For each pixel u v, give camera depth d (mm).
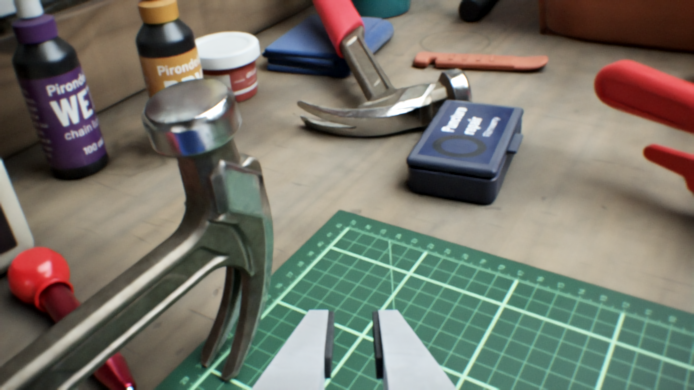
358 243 353
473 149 388
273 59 593
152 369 291
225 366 277
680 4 534
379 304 311
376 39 603
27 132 488
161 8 413
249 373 280
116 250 371
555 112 480
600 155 422
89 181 443
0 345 312
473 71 560
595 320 292
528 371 270
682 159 354
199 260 245
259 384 148
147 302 231
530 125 465
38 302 321
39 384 207
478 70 561
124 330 227
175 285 239
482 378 268
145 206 410
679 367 266
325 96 538
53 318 310
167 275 235
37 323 323
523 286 314
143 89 574
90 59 520
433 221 372
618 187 389
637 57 558
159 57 422
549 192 389
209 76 525
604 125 457
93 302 220
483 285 317
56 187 439
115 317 222
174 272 237
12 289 327
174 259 234
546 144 440
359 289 321
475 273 325
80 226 396
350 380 272
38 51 401
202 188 235
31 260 329
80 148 435
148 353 300
